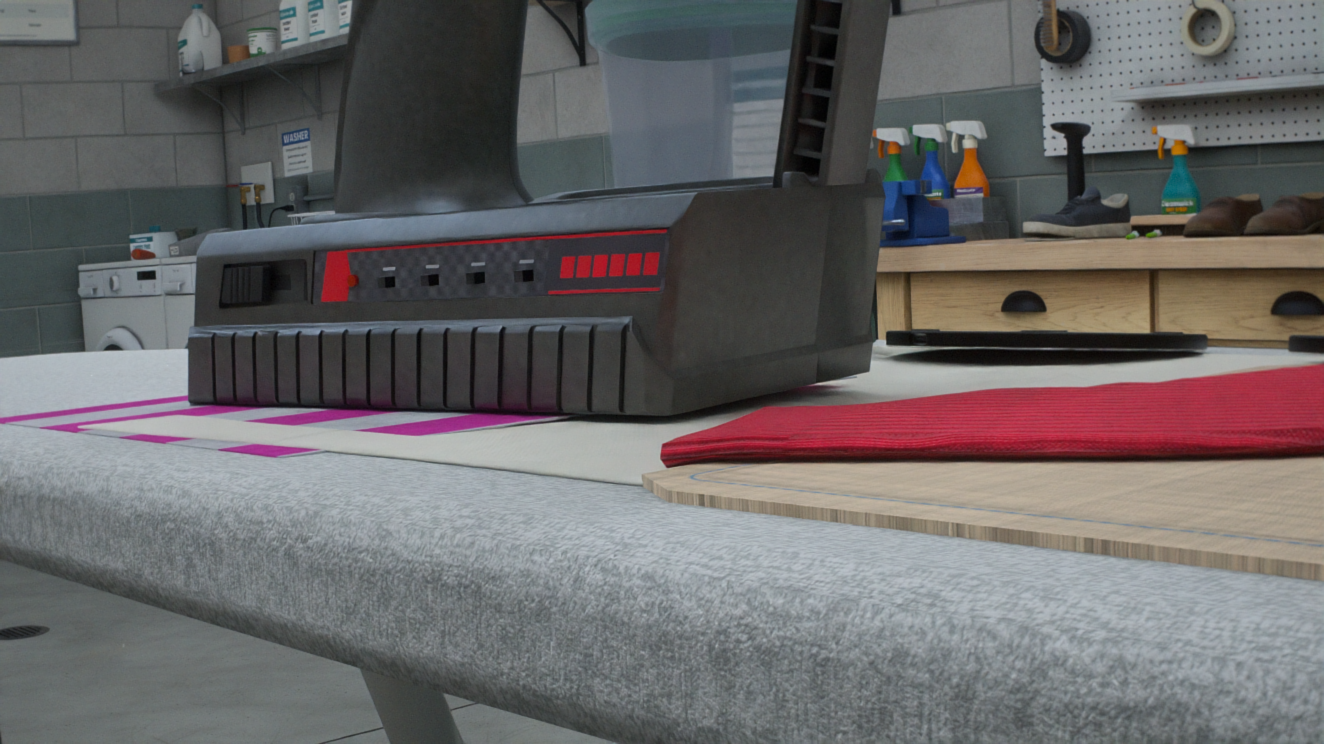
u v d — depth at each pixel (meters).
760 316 0.375
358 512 0.268
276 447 0.345
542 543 0.232
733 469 0.266
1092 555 0.192
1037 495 0.225
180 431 0.386
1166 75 3.418
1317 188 3.222
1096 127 3.569
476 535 0.242
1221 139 3.343
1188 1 3.349
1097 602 0.169
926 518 0.212
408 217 0.401
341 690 3.645
